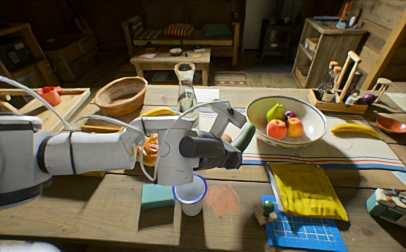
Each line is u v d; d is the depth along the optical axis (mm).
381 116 874
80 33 3138
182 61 2235
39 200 590
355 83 881
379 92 955
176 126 356
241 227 520
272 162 679
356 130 783
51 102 972
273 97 854
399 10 1668
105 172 657
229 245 487
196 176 536
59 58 2586
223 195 592
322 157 697
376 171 650
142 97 939
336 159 689
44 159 319
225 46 3007
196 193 575
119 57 3557
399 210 500
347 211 549
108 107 827
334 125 830
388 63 1794
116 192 605
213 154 373
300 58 2652
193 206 503
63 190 614
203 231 514
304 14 3381
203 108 942
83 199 589
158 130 372
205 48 2513
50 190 615
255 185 616
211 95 1030
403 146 735
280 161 686
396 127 798
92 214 553
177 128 364
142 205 546
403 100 968
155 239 501
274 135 724
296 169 646
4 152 282
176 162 345
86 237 508
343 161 682
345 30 1939
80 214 554
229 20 3329
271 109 791
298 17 3225
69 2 3186
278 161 686
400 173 643
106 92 966
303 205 547
